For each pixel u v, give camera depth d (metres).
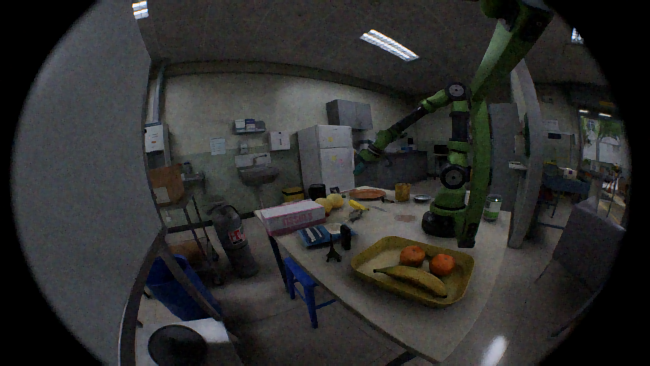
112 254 0.125
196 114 1.857
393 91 3.870
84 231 0.079
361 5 0.909
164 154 1.536
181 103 1.700
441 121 3.877
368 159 0.628
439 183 3.658
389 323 0.192
